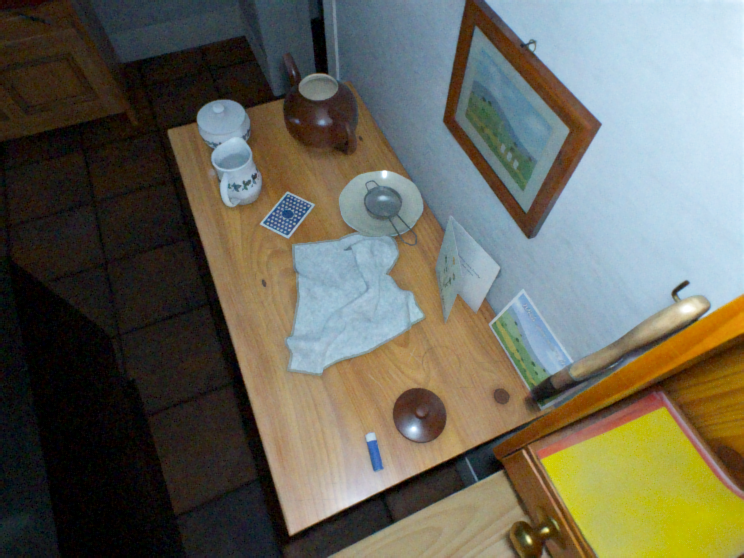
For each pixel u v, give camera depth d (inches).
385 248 30.51
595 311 20.31
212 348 60.02
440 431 24.94
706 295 14.94
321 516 23.30
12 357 29.44
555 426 13.67
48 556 24.21
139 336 60.82
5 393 28.32
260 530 49.87
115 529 30.61
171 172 75.02
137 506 35.13
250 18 80.70
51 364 32.17
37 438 27.04
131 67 87.61
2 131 72.82
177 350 59.88
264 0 69.73
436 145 29.24
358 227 31.32
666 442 16.14
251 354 27.50
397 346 27.78
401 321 27.39
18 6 65.53
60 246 67.73
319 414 25.77
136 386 53.01
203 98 83.64
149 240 68.34
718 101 12.56
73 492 27.84
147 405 56.39
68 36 64.60
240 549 49.03
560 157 18.22
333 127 32.52
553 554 17.69
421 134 30.80
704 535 14.44
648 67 14.06
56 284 64.62
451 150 27.56
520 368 26.75
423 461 24.59
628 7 14.01
